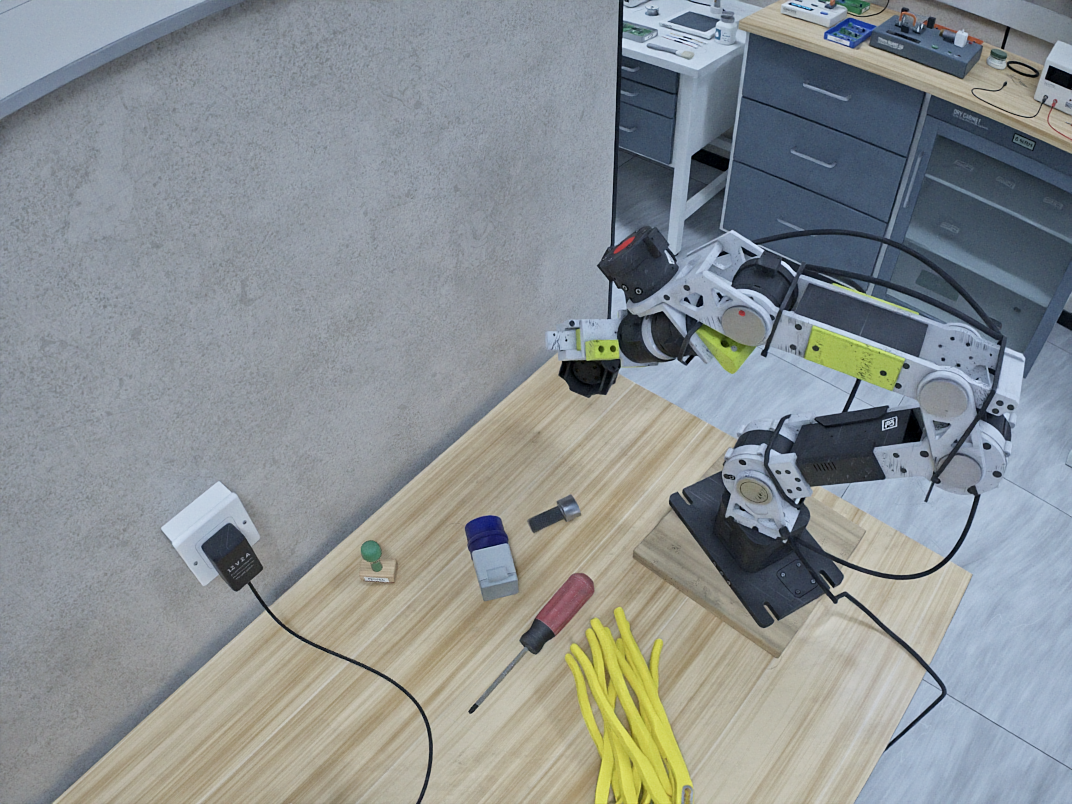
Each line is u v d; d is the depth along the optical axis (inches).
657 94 93.76
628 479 40.49
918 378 24.09
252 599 35.51
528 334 44.47
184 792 29.48
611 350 32.12
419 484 40.59
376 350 34.48
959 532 77.84
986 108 71.18
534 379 45.49
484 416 43.68
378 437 37.72
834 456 28.43
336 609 35.71
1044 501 79.85
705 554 36.50
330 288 30.33
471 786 30.07
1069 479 81.70
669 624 34.88
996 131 72.74
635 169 126.72
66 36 16.80
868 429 28.50
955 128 75.76
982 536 77.31
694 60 88.63
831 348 25.05
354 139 27.48
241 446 30.41
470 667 33.71
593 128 39.46
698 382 93.63
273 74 23.27
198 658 34.09
